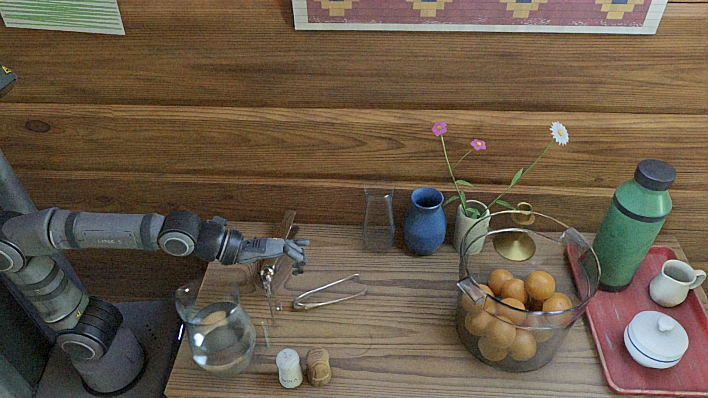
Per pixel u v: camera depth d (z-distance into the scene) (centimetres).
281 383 90.1
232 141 105.3
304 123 101.2
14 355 108.0
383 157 105.7
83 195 119.1
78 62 95.3
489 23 84.2
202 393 89.6
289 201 116.2
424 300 103.0
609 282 100.8
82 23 89.4
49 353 120.4
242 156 107.8
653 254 109.4
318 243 114.7
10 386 106.2
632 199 89.0
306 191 113.7
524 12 82.6
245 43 90.6
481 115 98.1
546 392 88.4
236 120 101.7
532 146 101.5
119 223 86.2
